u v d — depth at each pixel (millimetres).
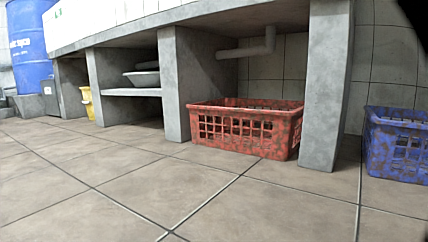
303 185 560
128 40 1101
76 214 475
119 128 1308
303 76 1062
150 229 422
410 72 771
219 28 918
